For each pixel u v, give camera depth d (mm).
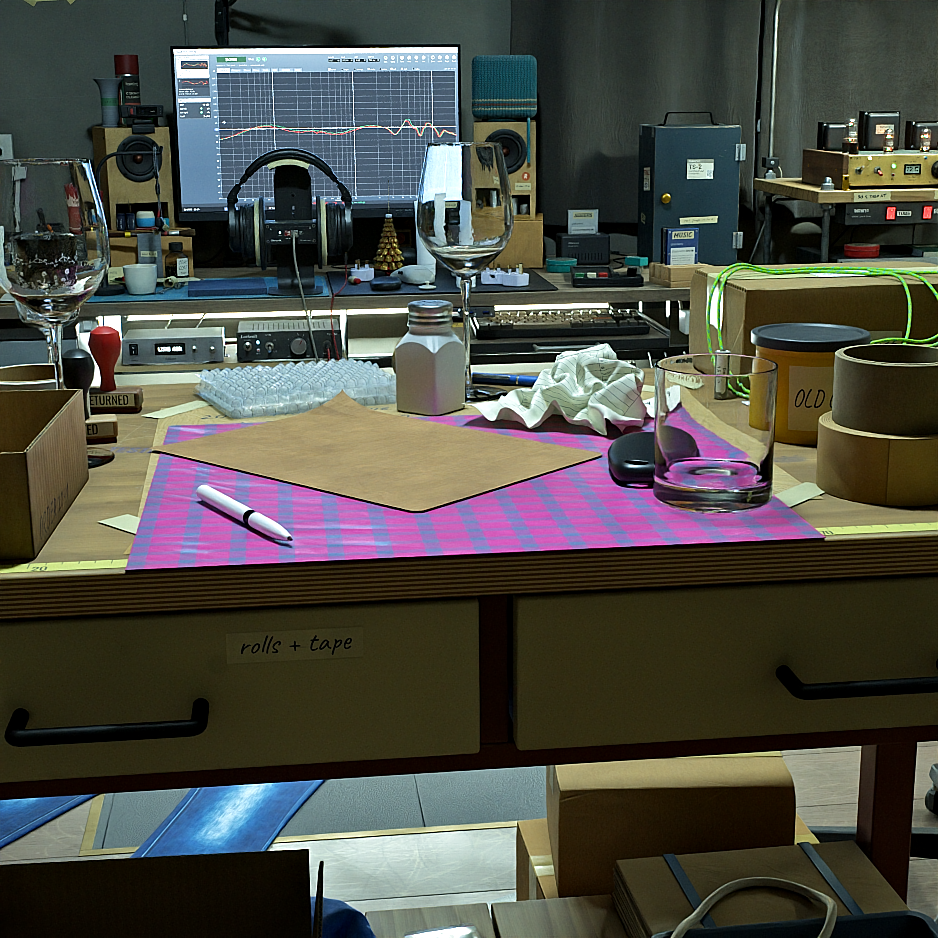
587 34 3461
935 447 1031
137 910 1276
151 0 3403
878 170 3134
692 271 3051
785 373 1206
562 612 971
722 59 3539
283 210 3018
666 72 3521
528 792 2527
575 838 1732
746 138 3578
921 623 1004
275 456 1183
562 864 1740
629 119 3548
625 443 1147
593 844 1734
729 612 985
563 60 3466
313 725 968
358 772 1004
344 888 2231
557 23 3456
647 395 1411
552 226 3637
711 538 966
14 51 3393
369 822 2431
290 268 3049
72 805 2484
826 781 2556
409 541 965
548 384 1335
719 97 3563
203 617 942
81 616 938
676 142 3291
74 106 3436
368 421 1303
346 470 1139
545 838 1896
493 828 2406
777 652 996
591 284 3059
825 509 1035
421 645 964
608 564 954
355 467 1147
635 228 3663
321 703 965
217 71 3205
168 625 940
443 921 1598
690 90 3586
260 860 1278
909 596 998
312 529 993
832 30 3579
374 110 3260
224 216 3265
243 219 2954
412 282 3095
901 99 3627
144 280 2976
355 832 2395
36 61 3403
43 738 907
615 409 1270
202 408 1372
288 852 1279
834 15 3569
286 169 2999
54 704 943
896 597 997
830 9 3571
